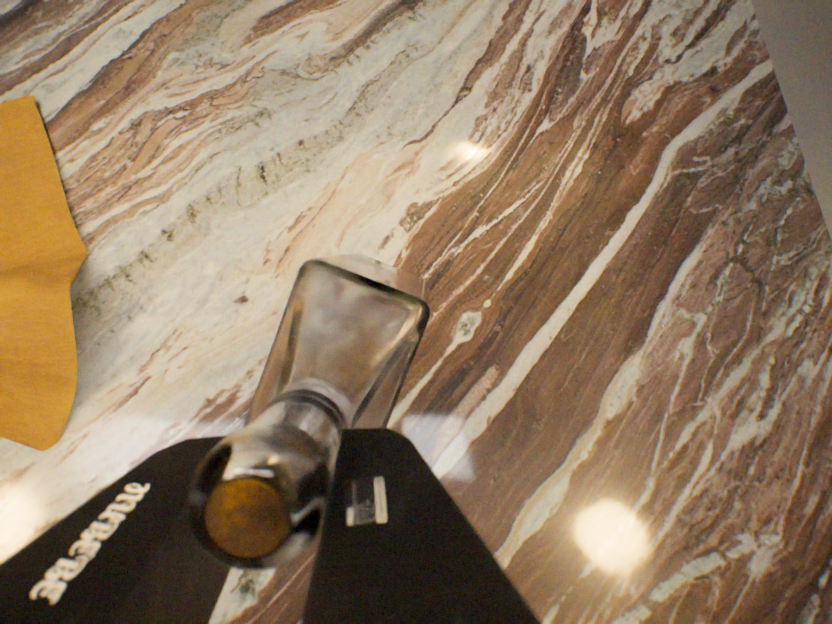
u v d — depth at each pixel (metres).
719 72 0.409
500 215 0.351
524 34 0.411
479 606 0.070
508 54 0.402
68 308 0.269
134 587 0.076
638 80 0.401
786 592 0.279
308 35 0.396
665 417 0.309
